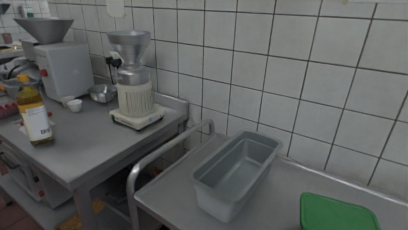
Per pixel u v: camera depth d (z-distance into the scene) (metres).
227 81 1.034
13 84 1.318
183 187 0.760
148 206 0.670
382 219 0.671
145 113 1.049
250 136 0.879
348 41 0.743
